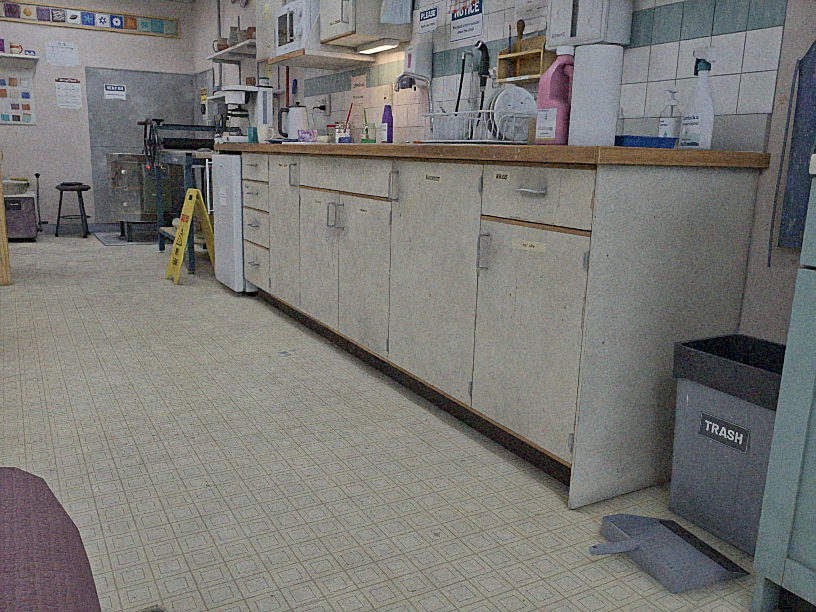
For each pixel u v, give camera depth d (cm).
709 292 188.6
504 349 198.1
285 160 341.1
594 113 165.5
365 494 184.3
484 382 208.1
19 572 20.2
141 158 631.5
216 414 236.8
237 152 452.1
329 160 294.7
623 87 227.6
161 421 229.4
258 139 392.8
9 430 218.7
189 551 156.0
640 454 188.1
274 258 367.6
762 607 138.7
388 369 280.6
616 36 220.5
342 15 325.2
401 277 247.8
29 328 339.6
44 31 658.1
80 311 377.1
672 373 187.8
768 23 183.3
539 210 180.2
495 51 284.5
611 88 164.6
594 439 178.1
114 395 252.0
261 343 325.0
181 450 207.9
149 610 27.7
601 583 148.6
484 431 224.7
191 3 714.2
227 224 423.5
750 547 160.3
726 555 160.6
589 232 165.2
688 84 206.1
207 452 207.0
